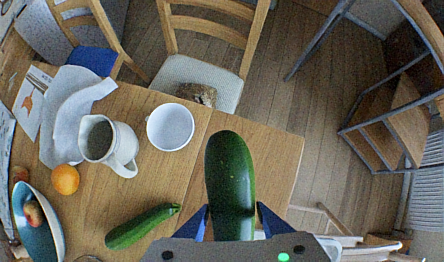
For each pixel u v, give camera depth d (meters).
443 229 0.470
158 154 0.394
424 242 0.673
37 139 0.370
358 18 1.435
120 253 0.341
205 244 0.091
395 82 1.230
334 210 1.126
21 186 0.268
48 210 0.274
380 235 1.044
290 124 1.220
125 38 1.274
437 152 0.823
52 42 0.826
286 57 1.323
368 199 1.155
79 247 0.329
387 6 1.084
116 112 0.405
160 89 0.732
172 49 0.735
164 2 0.507
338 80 1.324
